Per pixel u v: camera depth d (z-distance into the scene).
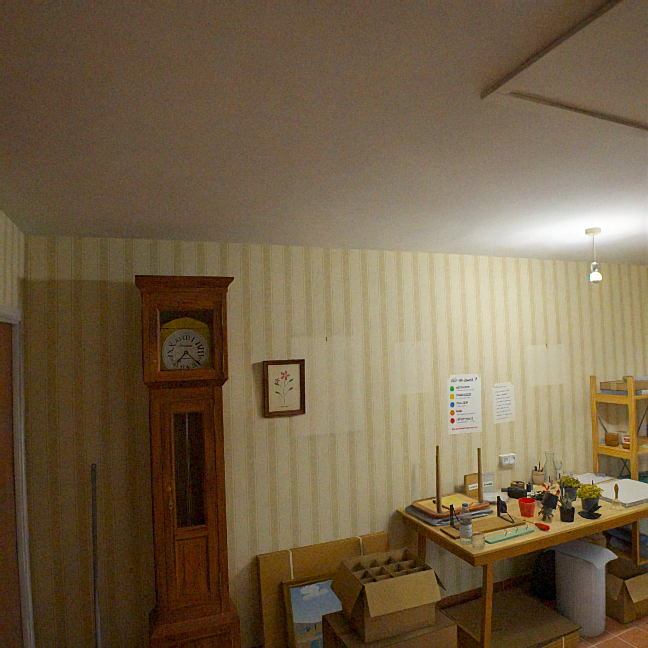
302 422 2.977
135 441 2.616
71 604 2.442
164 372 2.435
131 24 0.898
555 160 1.681
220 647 2.435
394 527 3.169
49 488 2.443
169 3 0.847
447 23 0.931
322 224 2.511
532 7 0.882
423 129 1.418
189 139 1.432
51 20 0.868
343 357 3.103
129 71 1.058
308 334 3.025
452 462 3.365
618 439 3.750
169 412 2.446
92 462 2.529
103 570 2.512
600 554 2.863
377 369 3.188
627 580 2.926
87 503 2.506
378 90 1.188
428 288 3.372
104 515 2.533
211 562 2.476
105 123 1.300
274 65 1.064
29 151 1.449
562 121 1.373
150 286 2.427
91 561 2.494
